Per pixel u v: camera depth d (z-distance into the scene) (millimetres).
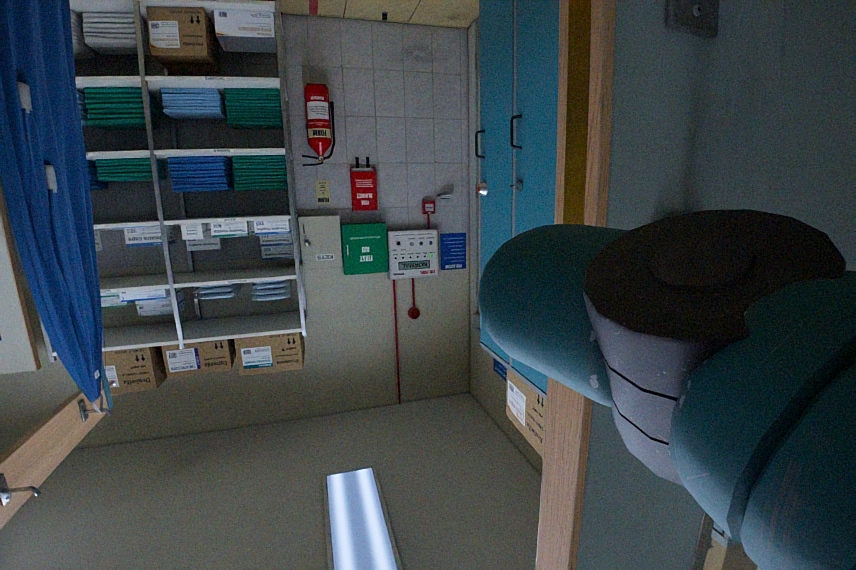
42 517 1939
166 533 1882
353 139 2669
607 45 229
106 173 2057
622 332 50
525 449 2453
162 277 2368
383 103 2674
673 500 339
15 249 2241
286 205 2637
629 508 322
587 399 280
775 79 279
